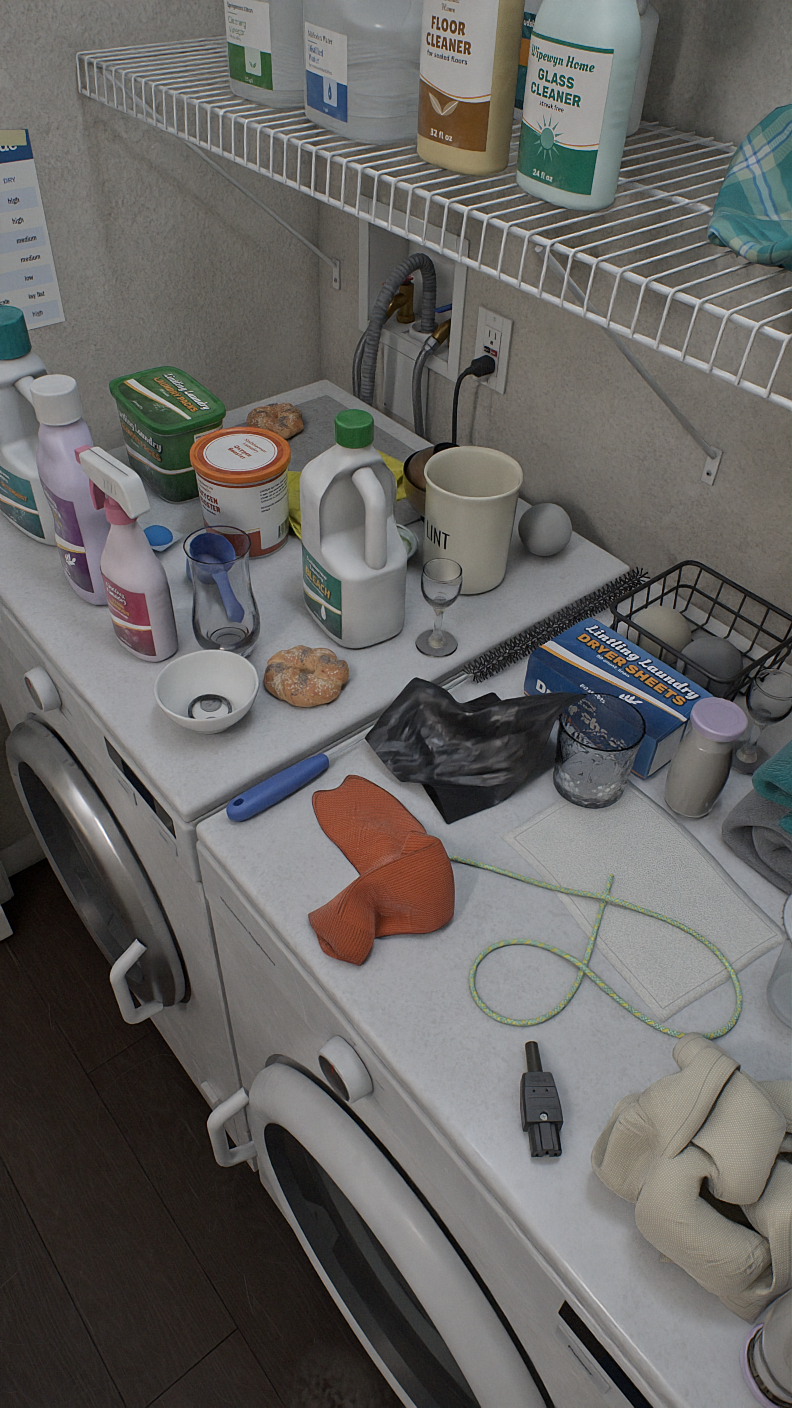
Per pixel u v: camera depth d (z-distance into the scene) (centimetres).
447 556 116.4
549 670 101.8
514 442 149.7
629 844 92.4
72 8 123.7
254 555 123.9
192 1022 143.7
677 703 98.1
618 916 86.5
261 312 167.5
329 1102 94.9
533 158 84.4
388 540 107.5
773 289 106.4
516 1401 81.5
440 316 163.1
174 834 99.3
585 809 95.4
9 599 117.2
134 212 143.5
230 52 107.2
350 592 105.8
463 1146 71.8
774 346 109.2
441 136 89.9
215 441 121.0
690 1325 63.6
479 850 91.4
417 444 147.3
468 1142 71.8
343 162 94.8
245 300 164.1
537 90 81.2
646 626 107.1
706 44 100.7
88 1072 174.0
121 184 140.0
